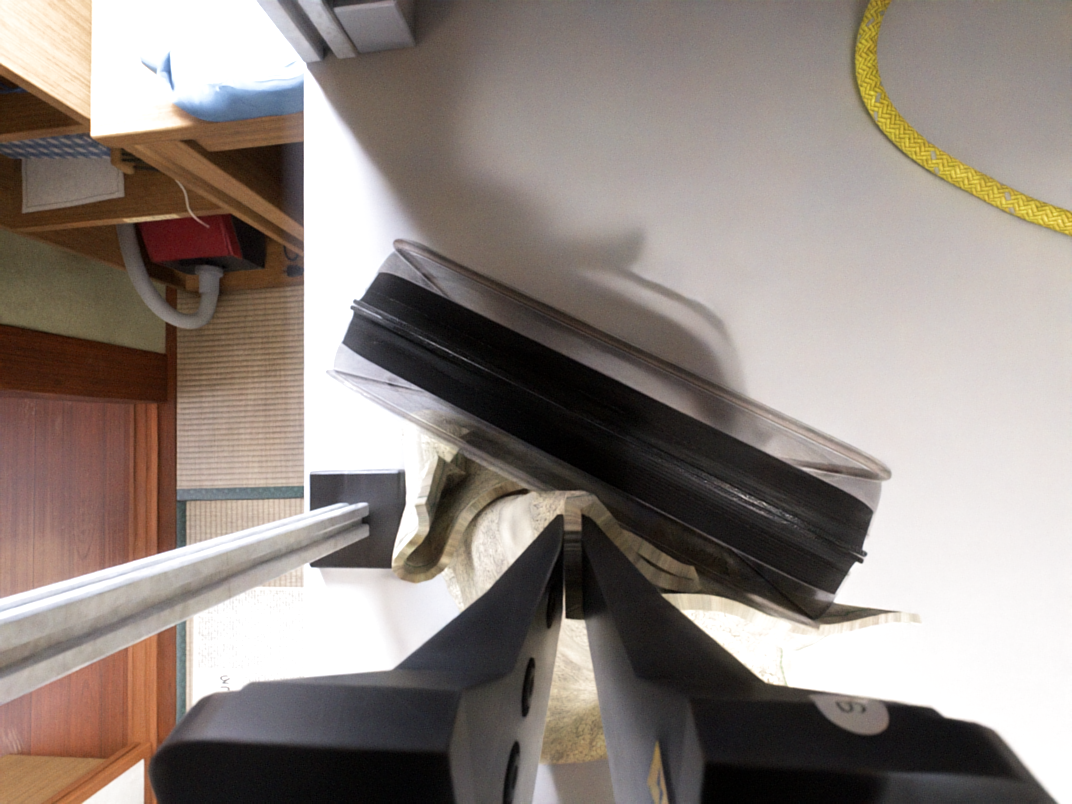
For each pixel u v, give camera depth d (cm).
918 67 29.3
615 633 7.8
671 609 8.1
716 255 30.2
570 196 31.4
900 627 28.0
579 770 29.7
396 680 5.4
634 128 31.1
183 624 128.8
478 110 32.4
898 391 28.6
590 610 10.1
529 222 31.6
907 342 28.7
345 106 33.5
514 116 32.1
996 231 28.4
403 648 31.3
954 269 28.6
